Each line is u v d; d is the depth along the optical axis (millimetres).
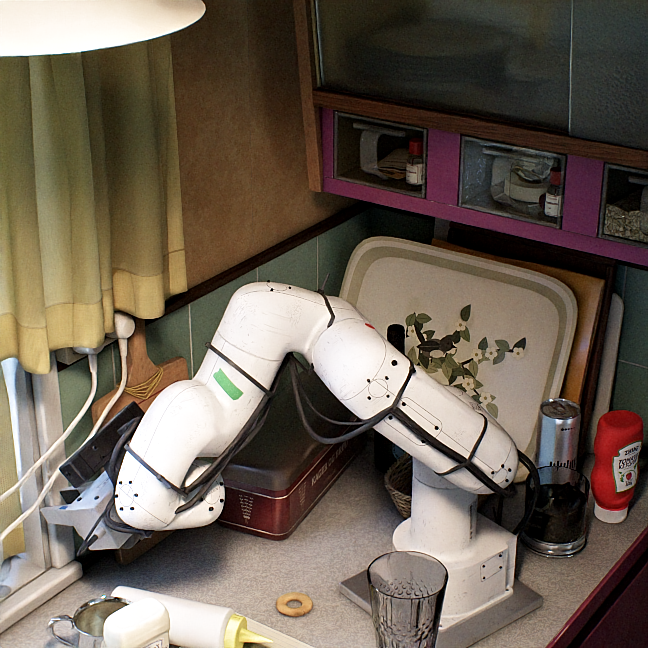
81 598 1681
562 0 1510
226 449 1414
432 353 2001
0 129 1355
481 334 1961
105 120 1486
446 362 1988
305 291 1430
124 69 1453
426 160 1791
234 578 1718
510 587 1668
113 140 1497
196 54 1693
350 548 1779
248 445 1806
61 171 1417
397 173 1820
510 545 1646
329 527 1824
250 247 1895
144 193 1507
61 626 1630
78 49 869
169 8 951
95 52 1398
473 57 1614
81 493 1612
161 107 1539
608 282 1891
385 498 1890
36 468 1547
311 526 1826
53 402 1607
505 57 1588
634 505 1872
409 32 1650
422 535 1604
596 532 1811
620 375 1978
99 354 1668
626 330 1945
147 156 1489
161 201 1584
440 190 1730
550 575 1723
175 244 1617
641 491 1905
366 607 1650
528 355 1921
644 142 1523
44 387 1587
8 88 1313
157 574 1727
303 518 1834
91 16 901
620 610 1816
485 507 1868
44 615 1650
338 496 1895
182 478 1406
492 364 1950
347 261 2113
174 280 1633
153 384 1726
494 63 1601
